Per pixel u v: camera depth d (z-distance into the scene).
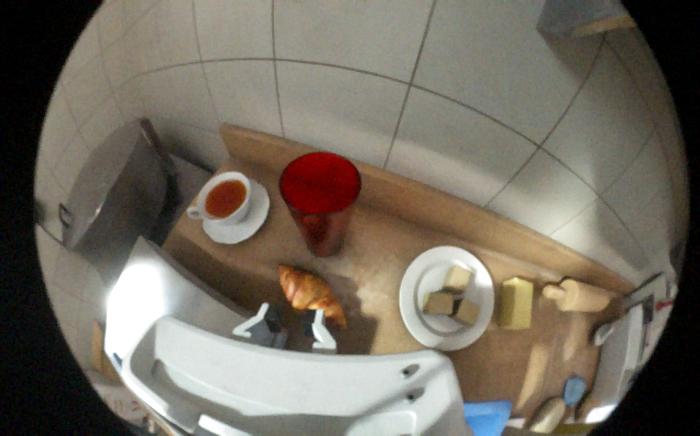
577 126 0.149
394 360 0.085
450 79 0.194
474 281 0.321
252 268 0.293
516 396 0.180
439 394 0.060
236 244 0.310
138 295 0.143
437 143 0.273
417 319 0.271
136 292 0.144
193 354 0.063
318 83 0.253
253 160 0.399
